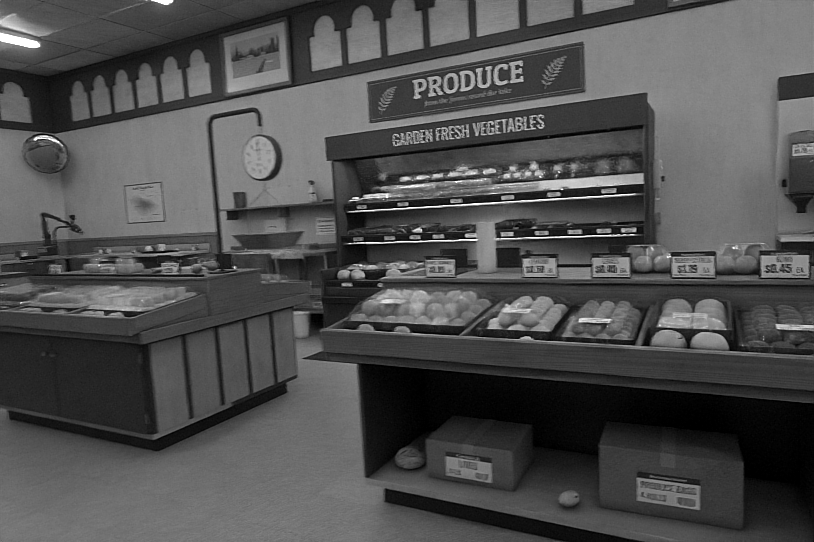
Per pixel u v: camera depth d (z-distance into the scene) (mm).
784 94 4498
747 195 4747
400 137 5439
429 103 5980
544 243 5522
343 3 6315
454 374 2853
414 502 2434
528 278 2421
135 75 8024
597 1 5111
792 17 4465
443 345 2064
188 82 7585
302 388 4275
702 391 1725
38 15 6447
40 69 8552
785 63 4520
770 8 4524
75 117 8792
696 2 4708
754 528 1931
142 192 8266
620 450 2061
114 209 8616
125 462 3093
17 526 2474
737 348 1820
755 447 2261
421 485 2368
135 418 3142
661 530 1949
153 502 2623
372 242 5861
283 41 6718
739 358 1620
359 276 5630
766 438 2239
